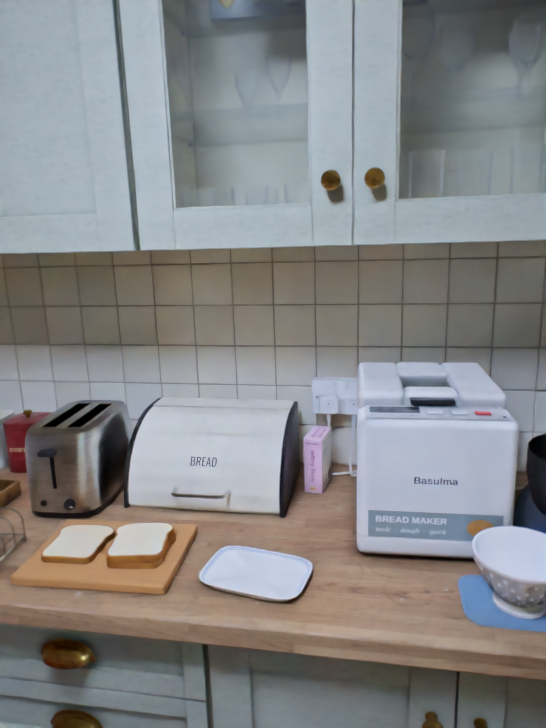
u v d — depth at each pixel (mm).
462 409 980
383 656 814
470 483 946
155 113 980
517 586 806
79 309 1447
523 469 1338
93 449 1176
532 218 913
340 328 1338
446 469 946
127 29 957
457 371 1153
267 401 1348
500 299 1259
